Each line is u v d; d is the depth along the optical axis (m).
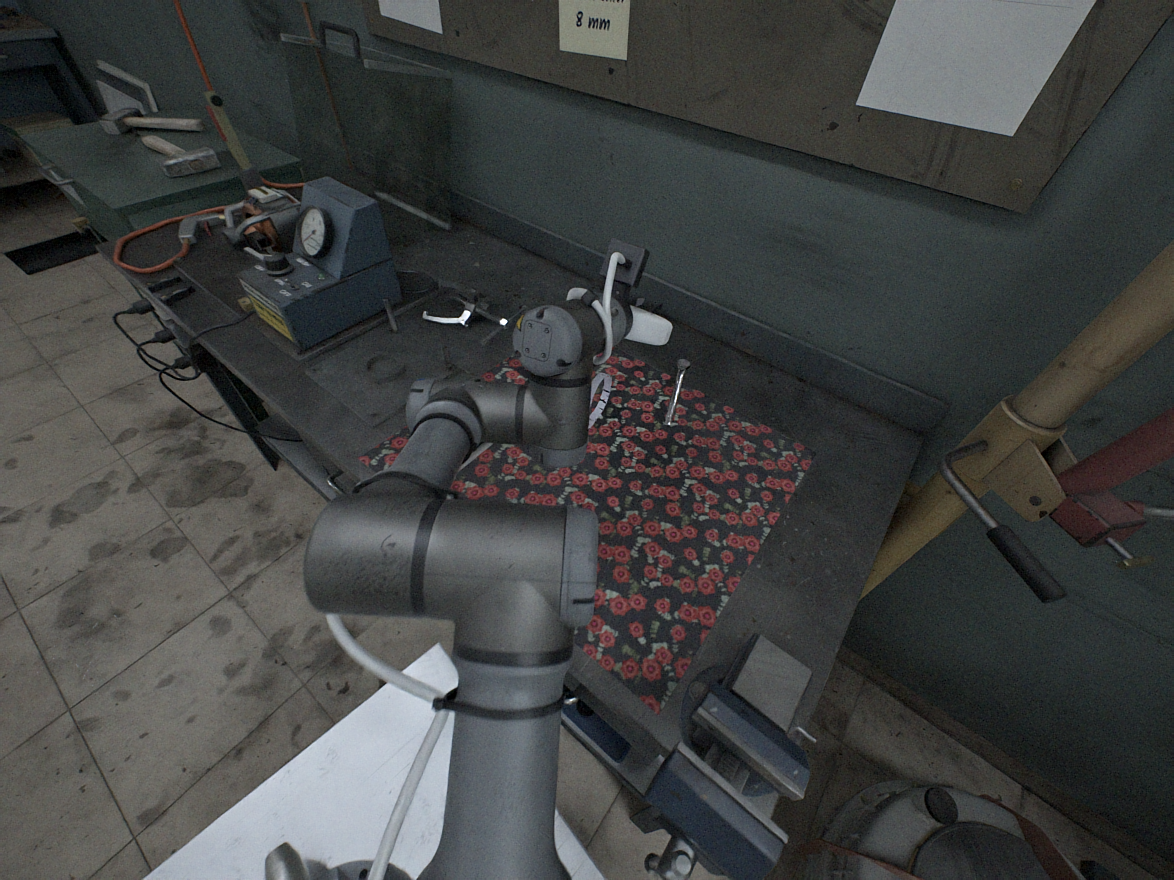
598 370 0.913
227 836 0.415
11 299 2.352
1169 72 0.499
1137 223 0.571
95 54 2.445
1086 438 0.723
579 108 0.938
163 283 1.012
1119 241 0.588
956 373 0.784
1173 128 0.517
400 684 0.286
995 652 1.047
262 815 0.426
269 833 0.418
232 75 1.703
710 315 0.980
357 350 0.902
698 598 0.620
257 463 1.772
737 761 0.443
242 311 0.960
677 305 1.018
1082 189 0.583
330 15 1.225
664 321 0.556
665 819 0.414
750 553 0.668
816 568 0.659
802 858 1.071
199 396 1.983
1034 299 0.670
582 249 1.096
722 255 0.924
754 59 0.703
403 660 1.346
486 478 0.729
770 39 0.678
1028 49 0.538
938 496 0.786
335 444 0.760
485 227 1.263
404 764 0.456
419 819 0.430
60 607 1.392
